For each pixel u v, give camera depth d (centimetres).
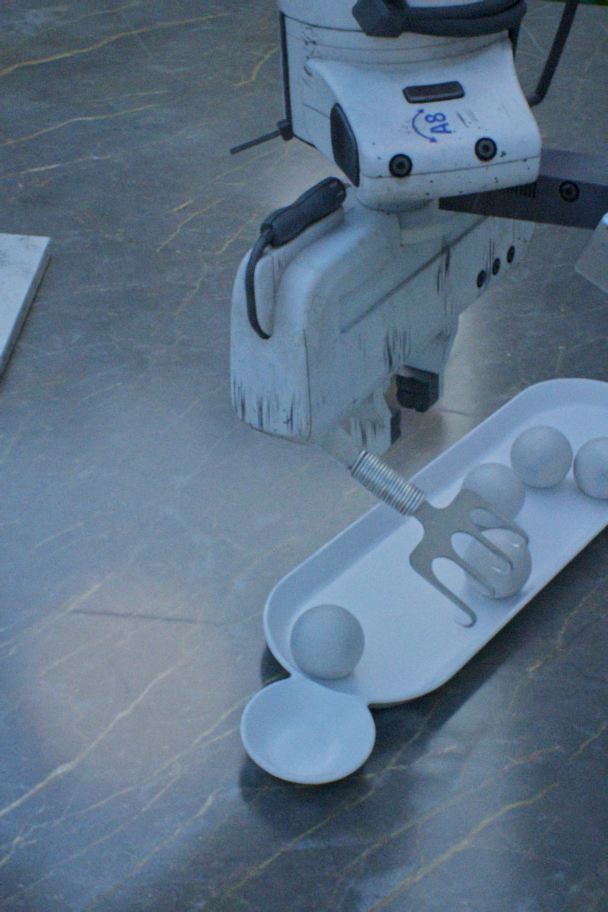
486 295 100.9
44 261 98.6
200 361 91.0
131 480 80.2
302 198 49.0
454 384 90.9
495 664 70.0
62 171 112.6
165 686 67.2
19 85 126.6
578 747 65.9
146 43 137.5
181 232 105.5
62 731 64.4
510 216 50.8
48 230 104.3
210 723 65.5
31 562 73.8
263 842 60.1
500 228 60.3
